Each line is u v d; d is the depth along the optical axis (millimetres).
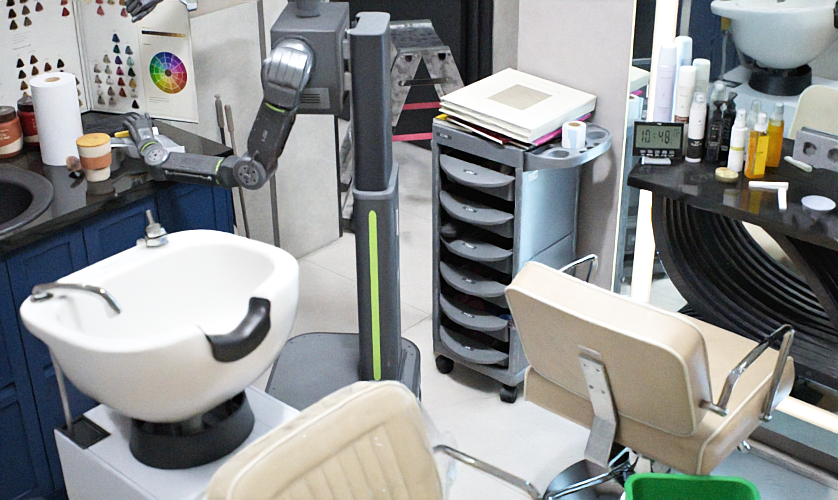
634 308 2378
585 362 2513
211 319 2537
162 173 2914
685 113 3030
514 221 3246
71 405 2991
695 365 2354
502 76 3412
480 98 3247
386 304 3046
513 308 2609
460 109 3215
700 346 2345
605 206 3445
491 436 3413
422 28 4698
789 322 3066
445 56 4413
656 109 3076
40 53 3232
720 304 3067
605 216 3459
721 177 2920
